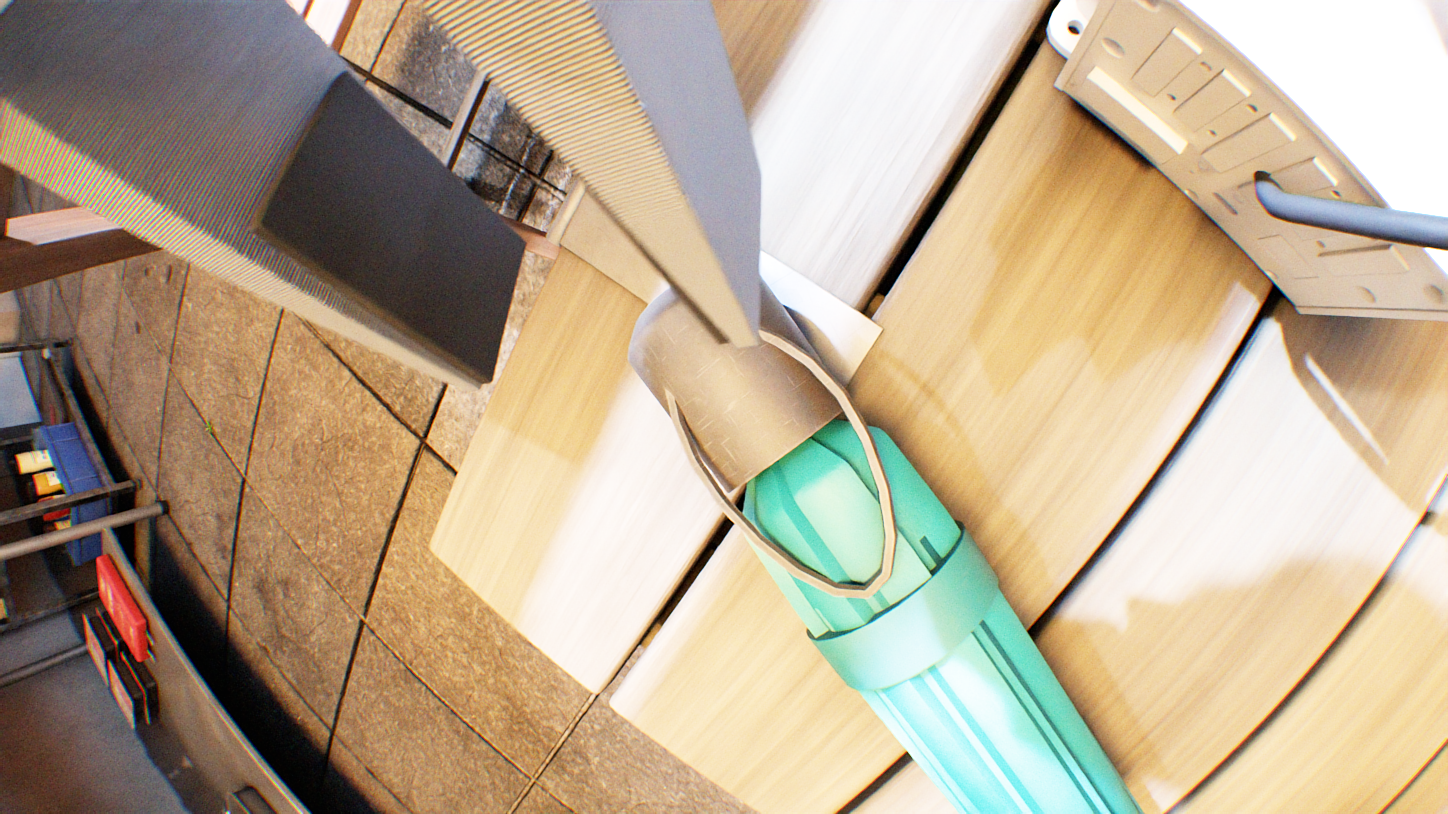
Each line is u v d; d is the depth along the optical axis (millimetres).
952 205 172
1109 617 169
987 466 177
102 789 941
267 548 1156
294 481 1083
